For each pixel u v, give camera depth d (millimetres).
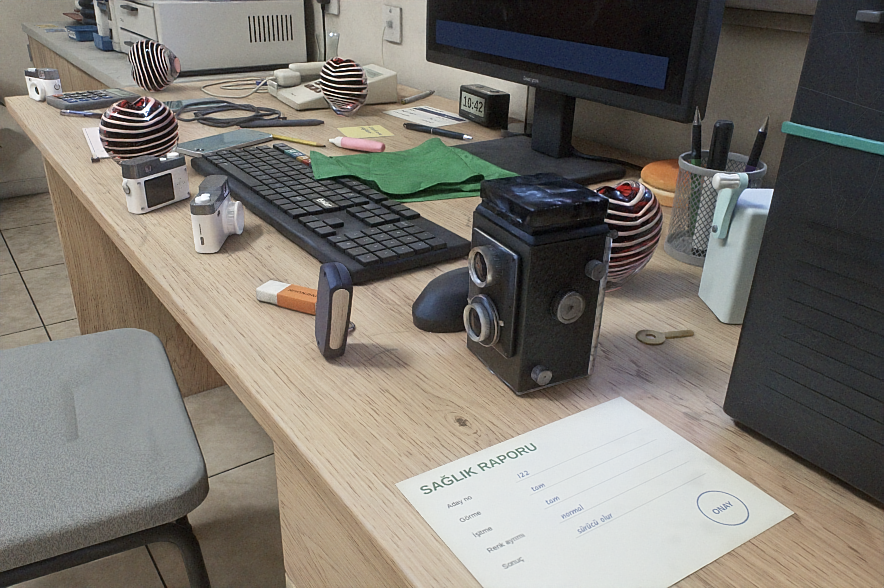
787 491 430
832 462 427
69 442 901
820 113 386
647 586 363
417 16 1511
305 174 905
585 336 516
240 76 1765
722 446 468
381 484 427
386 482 428
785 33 899
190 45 1706
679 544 389
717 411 503
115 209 836
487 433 474
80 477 843
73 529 783
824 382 419
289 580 621
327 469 437
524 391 511
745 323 454
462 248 726
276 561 1337
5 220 2859
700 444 469
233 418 1729
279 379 525
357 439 464
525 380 506
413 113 1334
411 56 1563
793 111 398
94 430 932
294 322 603
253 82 1554
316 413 488
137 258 723
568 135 1021
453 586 361
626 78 850
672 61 797
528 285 473
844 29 366
